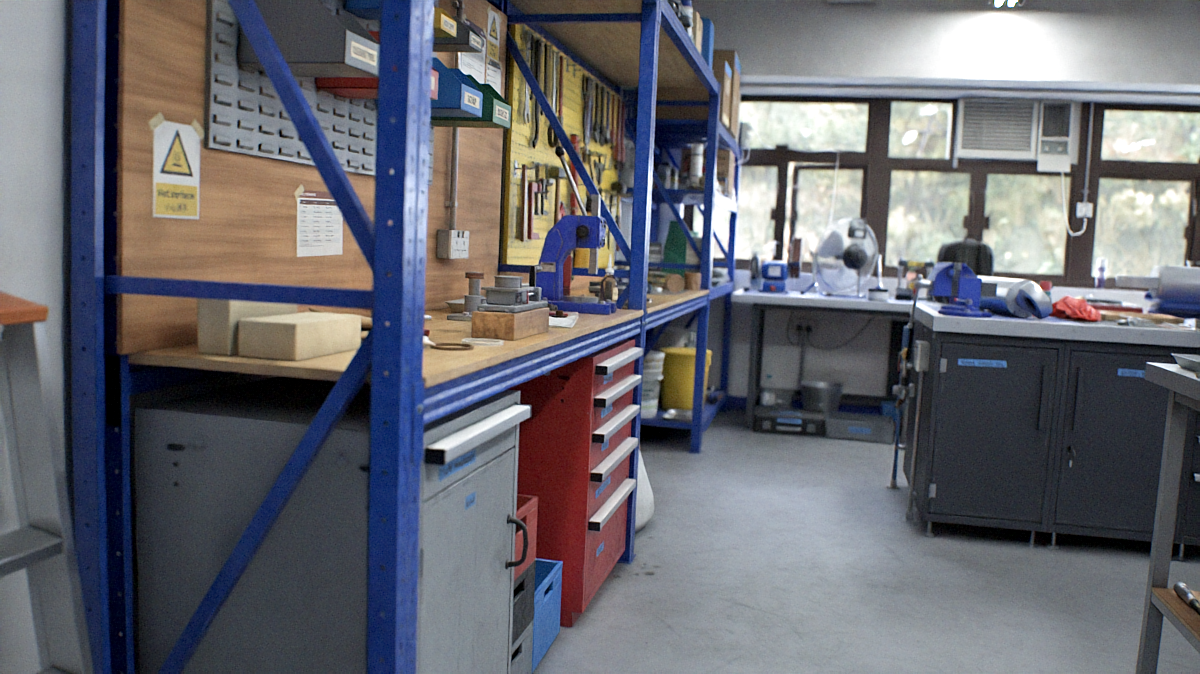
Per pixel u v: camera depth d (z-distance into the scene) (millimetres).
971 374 3748
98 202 1540
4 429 1464
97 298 1553
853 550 3658
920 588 3258
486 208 3302
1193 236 6114
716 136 5141
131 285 1561
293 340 1619
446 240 2891
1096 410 3652
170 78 1670
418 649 1600
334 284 2304
